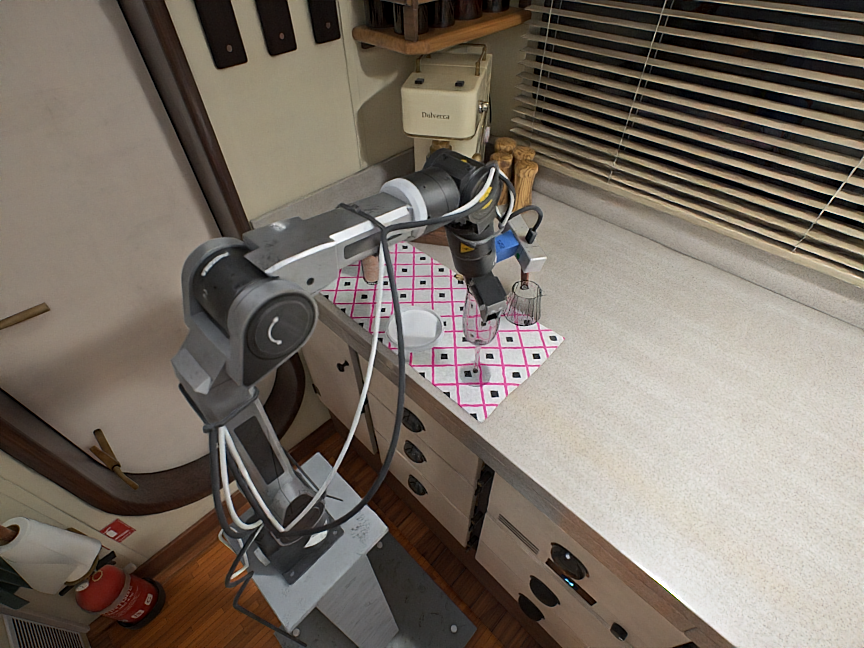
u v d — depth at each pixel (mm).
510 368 787
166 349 1122
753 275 928
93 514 1102
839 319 858
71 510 1049
